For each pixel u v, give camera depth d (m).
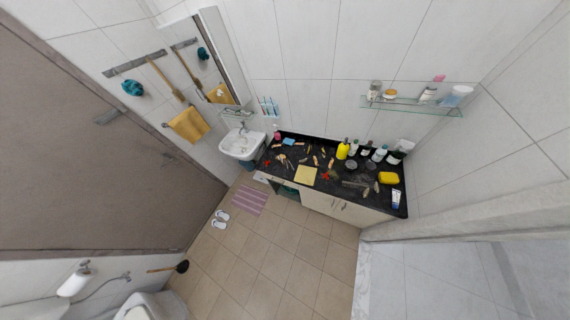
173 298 1.182
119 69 0.733
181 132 1.074
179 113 1.092
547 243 0.789
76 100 0.625
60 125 0.600
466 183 0.423
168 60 0.933
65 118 0.608
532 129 0.298
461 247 1.081
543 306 0.741
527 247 0.864
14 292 0.582
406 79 0.548
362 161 0.919
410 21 0.422
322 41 0.571
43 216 0.610
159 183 1.064
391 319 0.919
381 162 0.886
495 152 0.363
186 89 1.095
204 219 1.612
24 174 0.545
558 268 0.728
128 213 0.918
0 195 0.508
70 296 0.747
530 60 0.330
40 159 0.573
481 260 1.009
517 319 0.808
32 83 0.517
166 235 1.210
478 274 0.966
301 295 1.092
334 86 0.707
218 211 1.713
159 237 1.155
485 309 0.860
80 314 0.800
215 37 0.657
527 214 0.274
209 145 1.446
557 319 0.687
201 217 1.553
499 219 0.321
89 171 0.715
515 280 0.869
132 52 0.764
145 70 0.837
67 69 0.582
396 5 0.409
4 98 0.476
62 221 0.664
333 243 1.287
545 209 0.247
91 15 0.608
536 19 0.324
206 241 1.514
